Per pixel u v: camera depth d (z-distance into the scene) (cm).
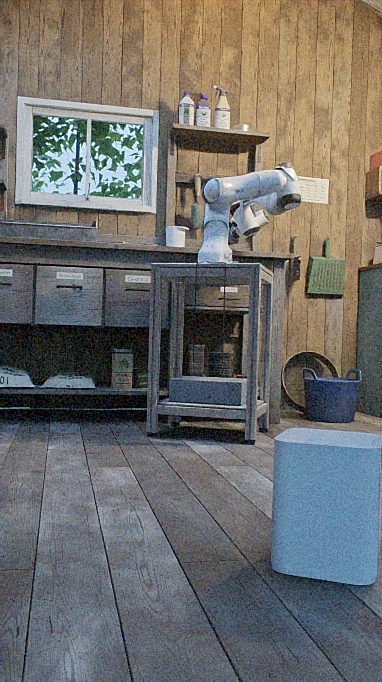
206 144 379.7
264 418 299.3
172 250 314.4
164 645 92.2
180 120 363.0
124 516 156.1
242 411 265.5
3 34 355.6
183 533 144.2
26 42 358.1
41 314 306.0
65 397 366.5
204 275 269.4
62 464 214.6
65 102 362.6
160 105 373.8
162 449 248.1
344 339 399.9
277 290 328.6
